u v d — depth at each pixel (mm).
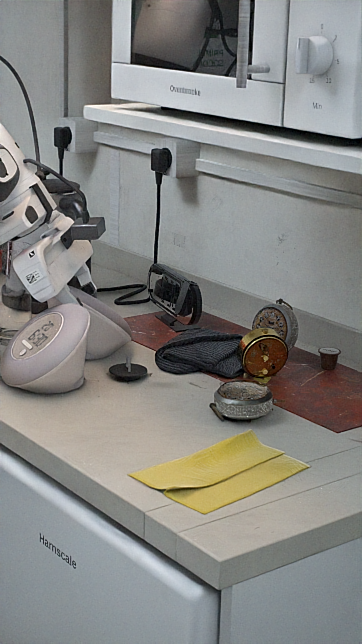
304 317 1875
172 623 1234
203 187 2063
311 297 1877
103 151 2307
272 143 1270
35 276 1636
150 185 2194
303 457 1425
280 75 1266
